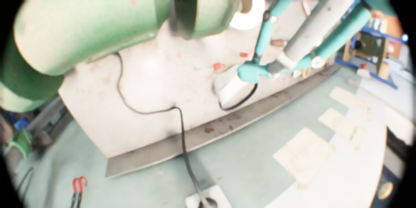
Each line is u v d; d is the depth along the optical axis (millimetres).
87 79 231
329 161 247
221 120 453
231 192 265
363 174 156
